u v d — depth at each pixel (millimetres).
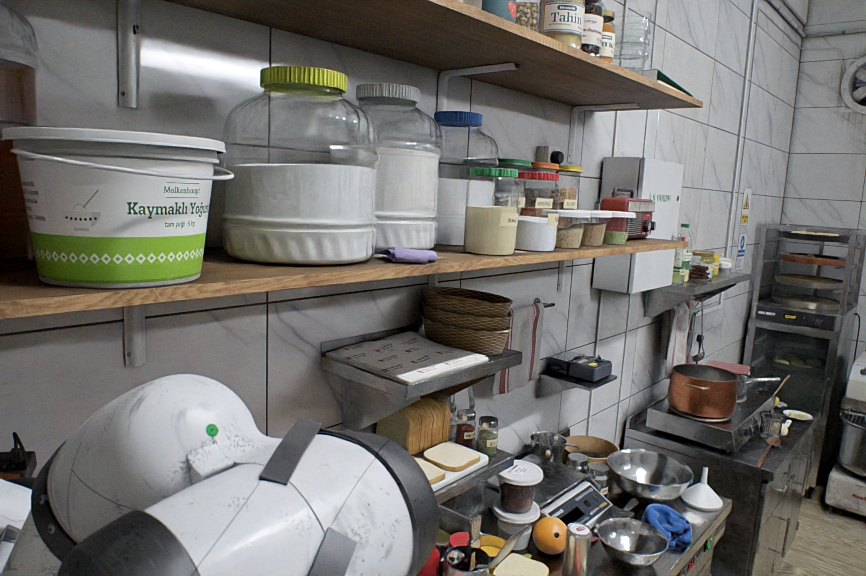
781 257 3809
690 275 2631
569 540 1374
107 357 990
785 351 4163
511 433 1944
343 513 320
